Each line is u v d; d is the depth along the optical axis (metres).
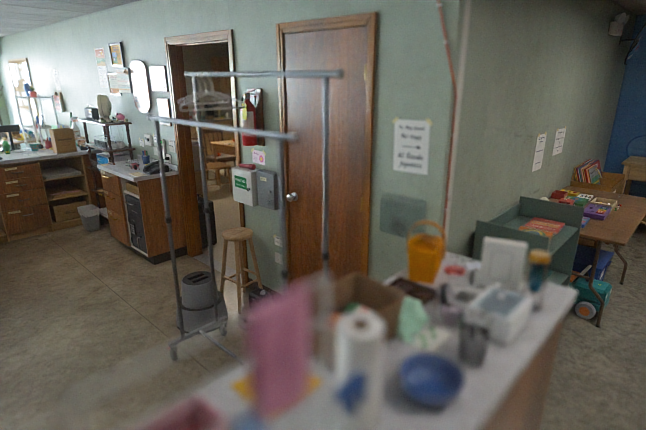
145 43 3.977
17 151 4.908
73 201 5.364
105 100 4.499
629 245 4.630
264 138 3.080
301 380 0.747
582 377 2.605
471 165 2.381
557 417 2.301
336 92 2.517
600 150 4.926
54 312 3.316
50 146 5.150
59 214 5.032
